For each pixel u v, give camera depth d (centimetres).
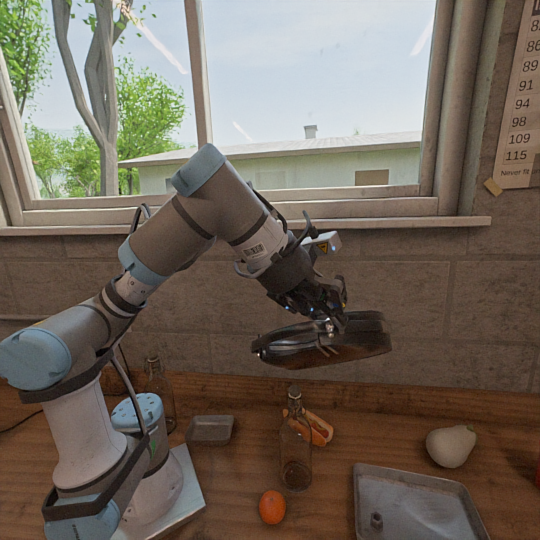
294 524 52.3
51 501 38.8
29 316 91.0
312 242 39.8
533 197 63.1
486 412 74.6
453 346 74.1
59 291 89.3
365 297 74.6
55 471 38.6
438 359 75.6
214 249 77.7
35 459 68.9
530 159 61.0
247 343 83.2
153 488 52.4
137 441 47.2
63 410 35.6
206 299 81.8
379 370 79.0
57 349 32.6
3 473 65.9
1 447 73.2
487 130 61.3
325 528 51.5
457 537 49.7
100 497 36.9
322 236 39.8
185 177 27.0
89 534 37.5
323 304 38.7
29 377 32.5
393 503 55.2
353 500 56.2
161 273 31.3
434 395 75.7
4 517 56.4
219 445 70.4
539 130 59.6
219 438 72.6
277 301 43.8
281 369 83.6
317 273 36.1
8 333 96.8
